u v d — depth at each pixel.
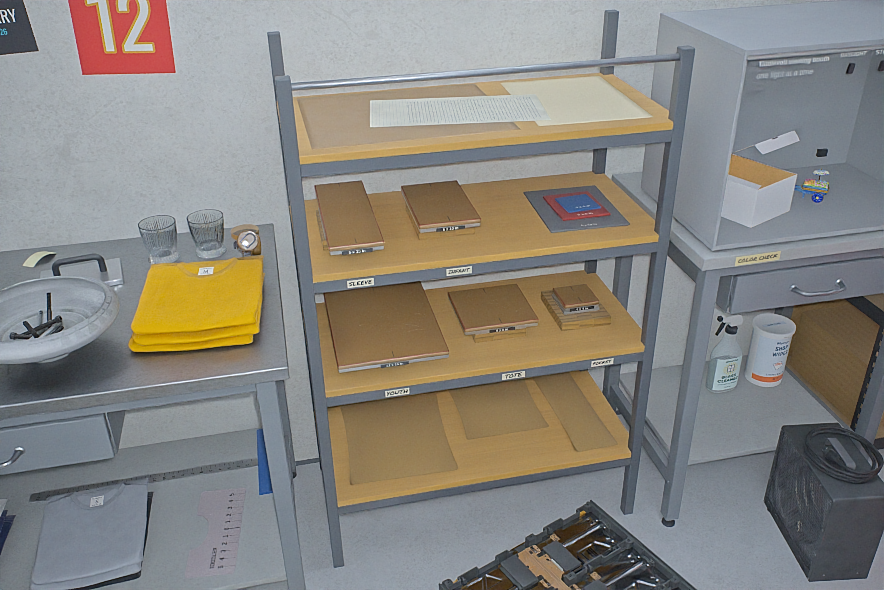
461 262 1.899
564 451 2.332
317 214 2.055
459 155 1.766
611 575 2.080
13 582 2.016
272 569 2.033
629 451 2.328
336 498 2.165
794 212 2.081
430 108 1.958
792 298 2.078
